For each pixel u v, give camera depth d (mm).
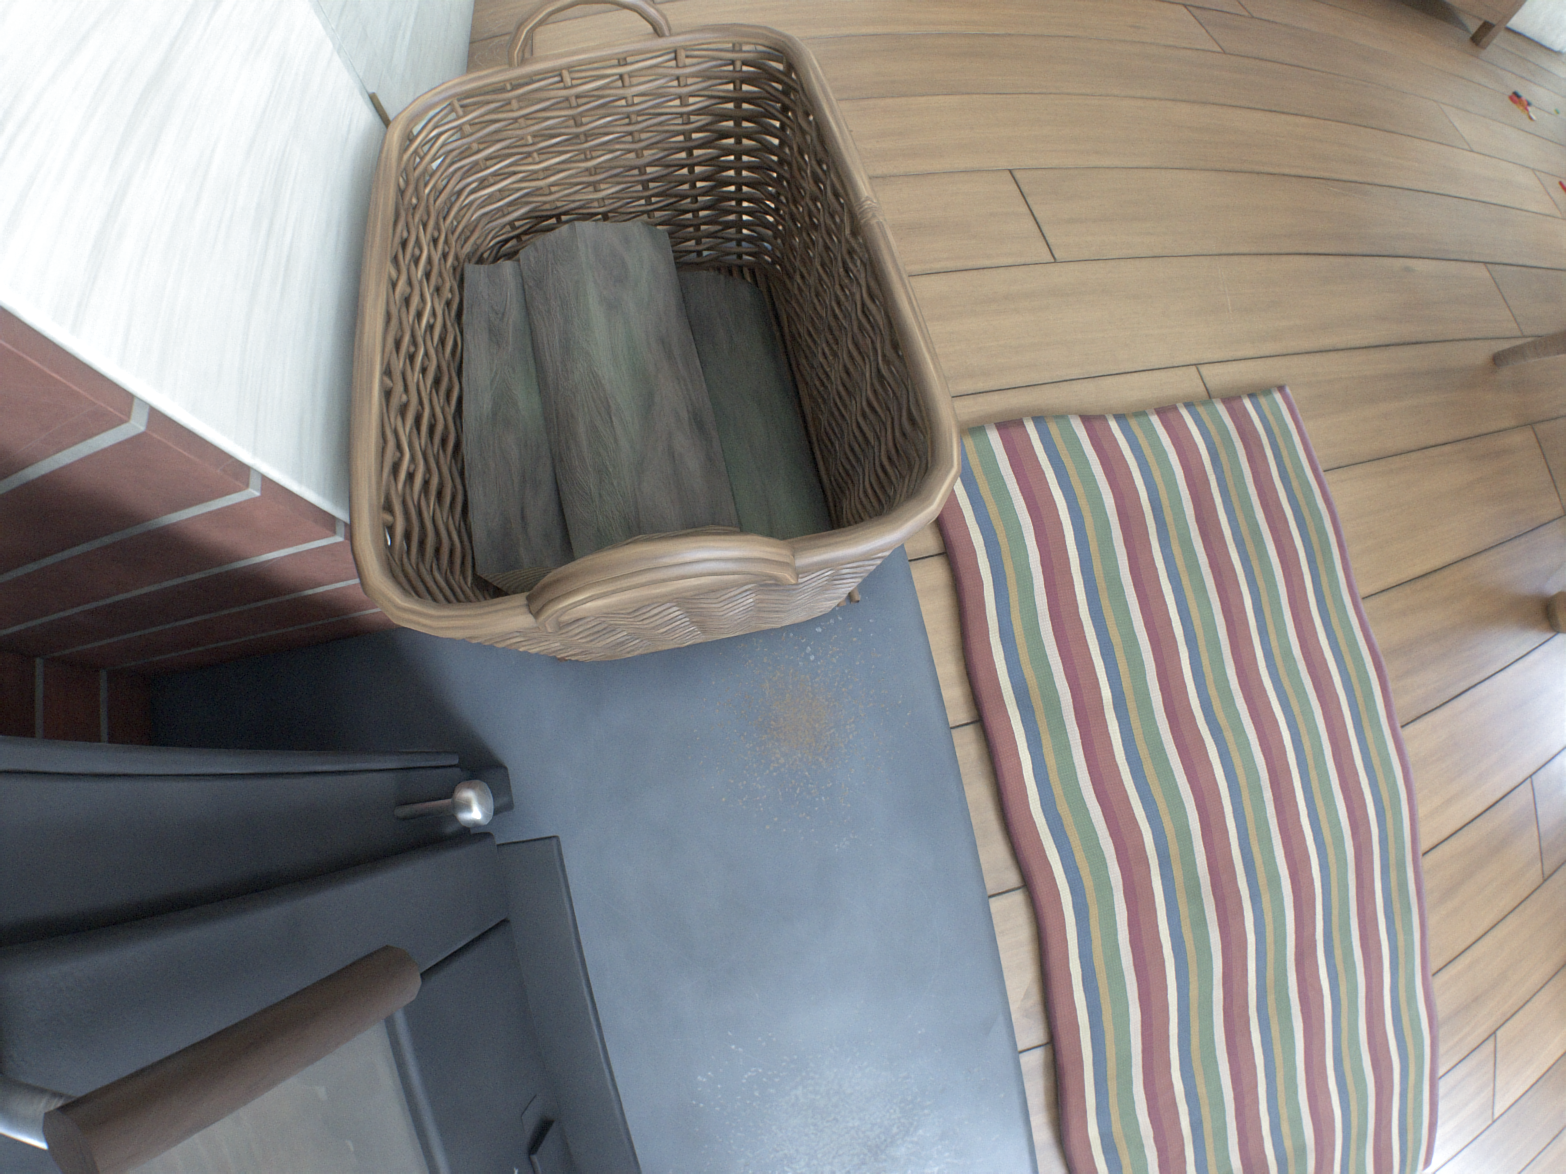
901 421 350
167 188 197
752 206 550
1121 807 510
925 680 530
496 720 516
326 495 319
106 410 174
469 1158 223
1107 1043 453
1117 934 480
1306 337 648
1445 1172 382
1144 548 569
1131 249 668
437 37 619
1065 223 674
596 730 516
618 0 347
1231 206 698
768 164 493
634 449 424
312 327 320
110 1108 61
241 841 193
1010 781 511
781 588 341
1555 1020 421
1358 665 538
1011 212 675
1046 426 595
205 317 227
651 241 486
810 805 504
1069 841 500
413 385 361
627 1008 458
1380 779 509
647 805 502
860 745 516
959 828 500
